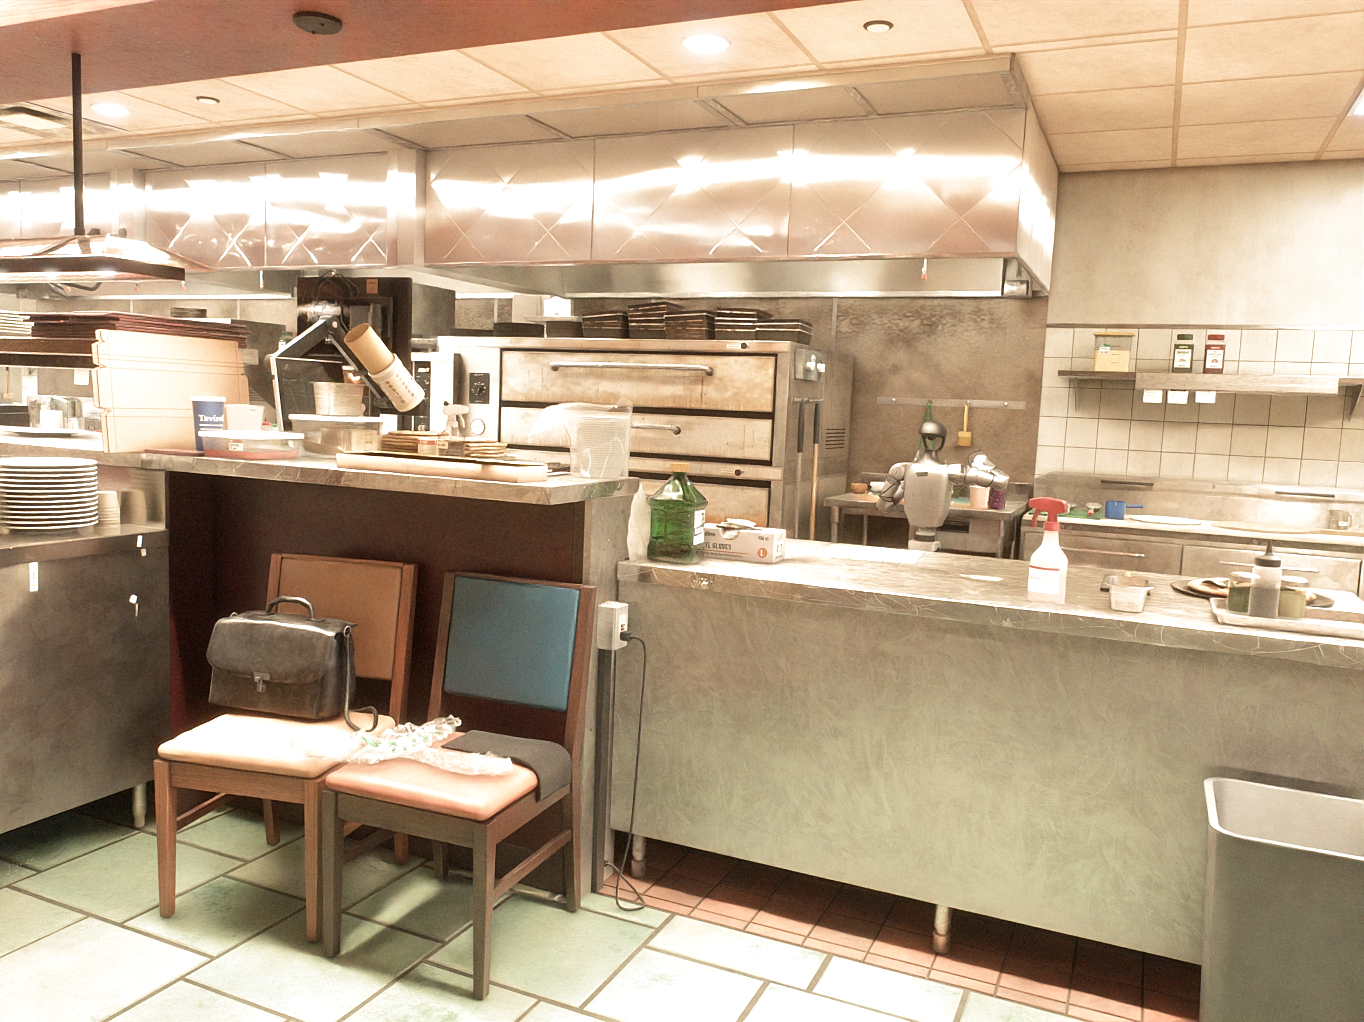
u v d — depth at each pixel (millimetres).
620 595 2879
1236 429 5158
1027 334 5521
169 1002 2291
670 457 5155
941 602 2505
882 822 2621
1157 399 5023
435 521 2943
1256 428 5122
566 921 2720
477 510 2881
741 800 2777
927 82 3885
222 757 2551
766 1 2687
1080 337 5419
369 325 3462
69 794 2910
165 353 3221
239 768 2550
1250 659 2252
